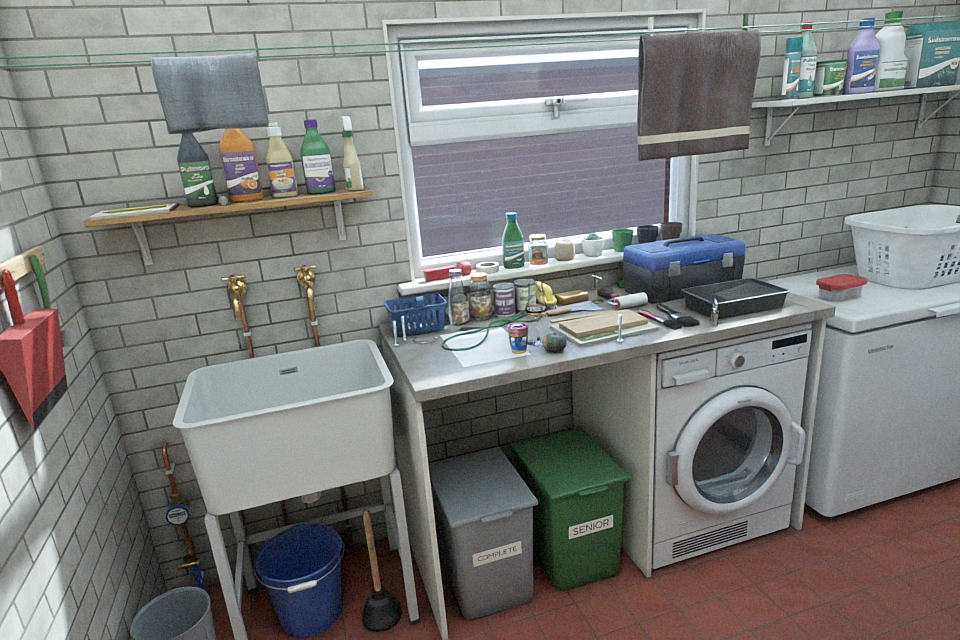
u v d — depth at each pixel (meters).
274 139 1.830
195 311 1.995
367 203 2.065
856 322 2.075
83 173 1.789
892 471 2.372
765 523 2.295
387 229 2.111
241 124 1.599
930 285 2.312
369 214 2.077
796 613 1.978
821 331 2.080
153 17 1.733
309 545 2.184
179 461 2.123
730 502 2.144
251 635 2.056
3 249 1.442
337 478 1.804
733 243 2.219
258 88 1.588
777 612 1.987
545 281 2.360
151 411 2.045
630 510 2.200
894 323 2.133
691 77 1.949
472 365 1.776
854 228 2.438
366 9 1.893
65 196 1.792
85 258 1.854
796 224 2.658
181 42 1.770
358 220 2.072
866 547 2.236
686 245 2.233
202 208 1.769
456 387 1.675
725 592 2.080
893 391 2.239
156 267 1.921
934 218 2.583
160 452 2.094
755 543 2.294
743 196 2.530
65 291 1.773
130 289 1.917
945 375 2.302
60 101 1.723
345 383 2.148
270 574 2.092
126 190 1.835
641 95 1.908
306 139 1.863
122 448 2.023
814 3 2.370
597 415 2.328
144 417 2.043
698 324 1.950
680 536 2.176
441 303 2.043
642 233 2.387
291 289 2.070
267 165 1.852
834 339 2.160
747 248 2.614
